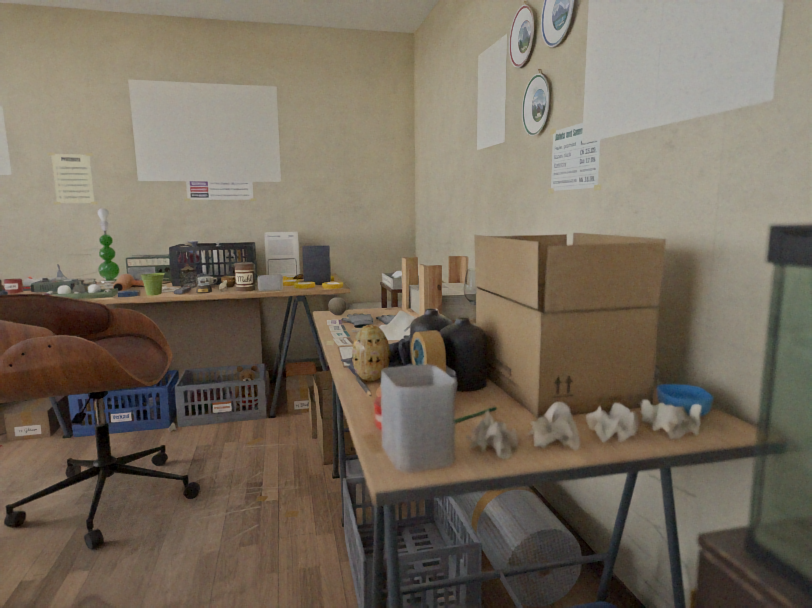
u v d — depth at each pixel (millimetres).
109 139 3439
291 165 3713
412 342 1339
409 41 3765
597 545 1794
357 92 3738
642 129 1473
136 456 2403
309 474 2474
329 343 1819
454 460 965
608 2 1597
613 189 1614
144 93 3441
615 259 1121
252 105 3596
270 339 3865
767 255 692
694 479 1351
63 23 3291
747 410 1186
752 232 1152
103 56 3363
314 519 2116
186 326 3665
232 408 3292
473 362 1313
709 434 1069
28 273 3453
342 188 3816
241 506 2216
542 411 1151
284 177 3715
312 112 3691
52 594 1732
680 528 1409
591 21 1684
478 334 1320
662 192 1411
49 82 3320
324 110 3707
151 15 3387
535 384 1153
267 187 3700
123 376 1975
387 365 1405
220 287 2992
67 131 3381
